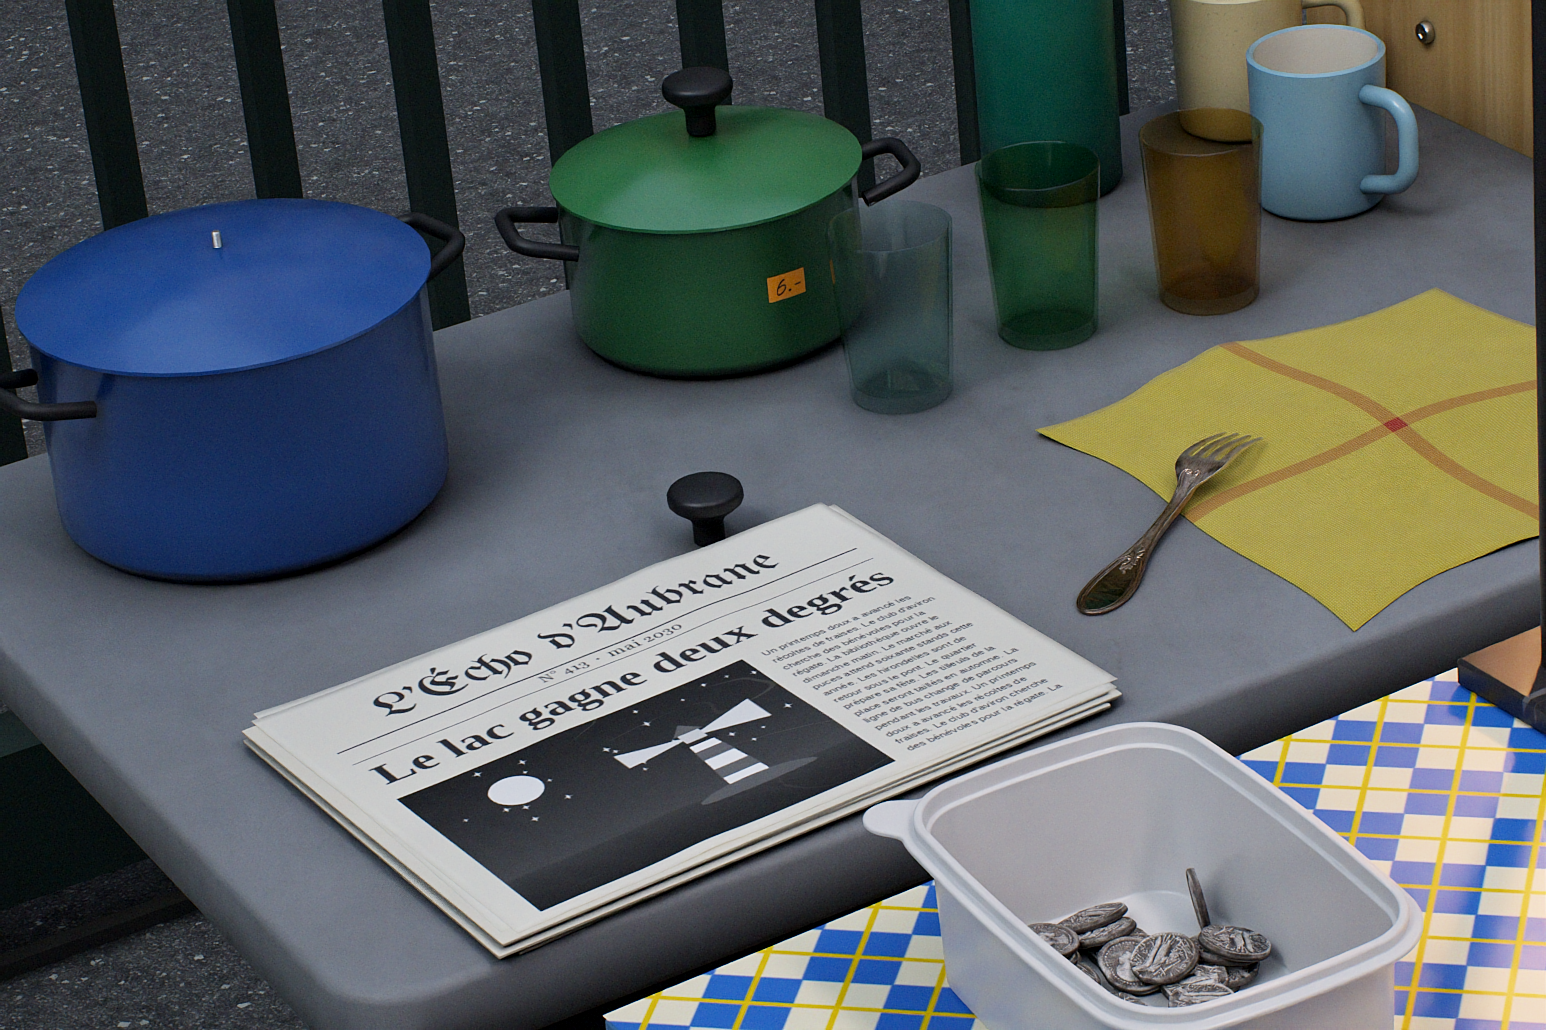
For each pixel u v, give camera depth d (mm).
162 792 2119
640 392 2449
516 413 2440
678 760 2082
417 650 2217
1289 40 2583
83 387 2262
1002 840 1678
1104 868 1702
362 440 2280
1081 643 2163
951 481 2324
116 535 2296
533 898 1989
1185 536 2249
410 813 2062
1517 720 1799
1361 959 1543
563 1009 1990
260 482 2263
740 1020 1662
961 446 2357
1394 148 2644
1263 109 2546
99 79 3161
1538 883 1695
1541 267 1730
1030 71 2575
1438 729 1798
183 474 2261
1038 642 2149
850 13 3446
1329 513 2255
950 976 1662
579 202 2442
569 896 1987
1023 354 2447
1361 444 2318
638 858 2010
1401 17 2685
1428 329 2427
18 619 2283
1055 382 2414
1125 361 2428
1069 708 2094
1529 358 2386
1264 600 2184
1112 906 1690
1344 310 2459
